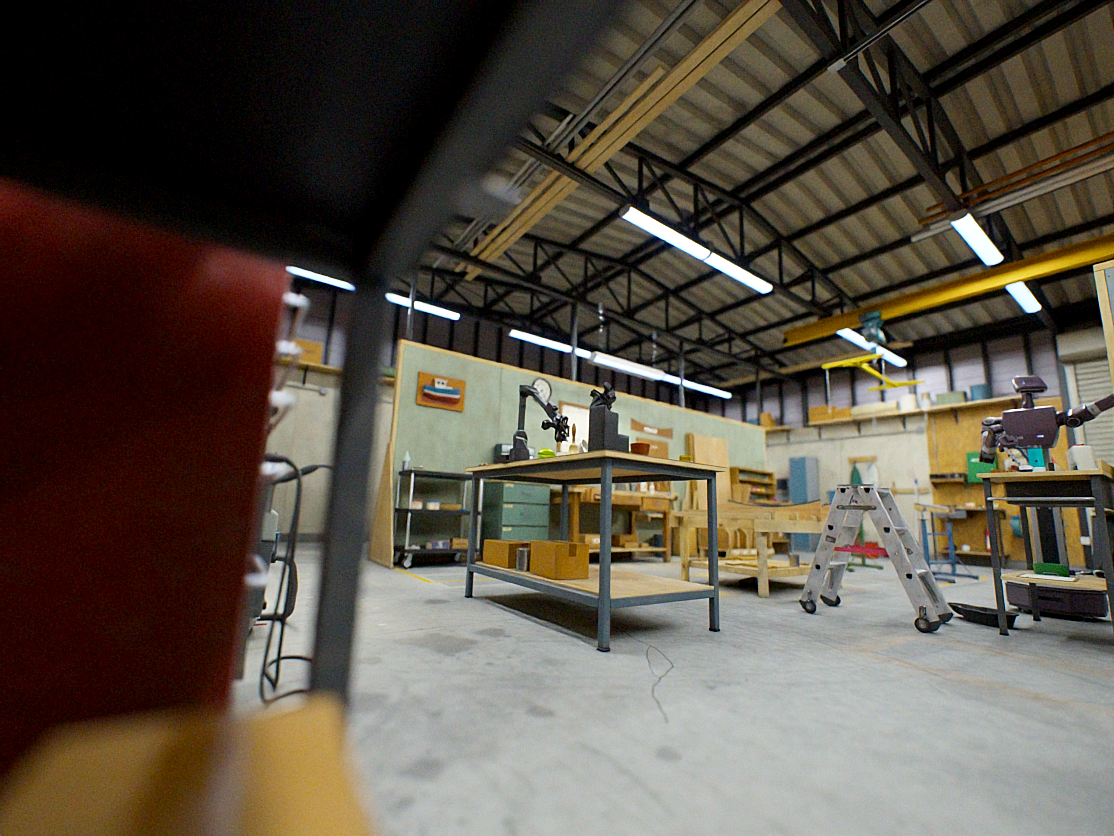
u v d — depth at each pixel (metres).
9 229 0.555
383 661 1.771
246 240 0.575
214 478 0.642
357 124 0.456
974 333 7.872
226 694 0.624
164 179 0.546
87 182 0.495
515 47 0.319
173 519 0.612
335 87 0.417
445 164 0.430
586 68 4.016
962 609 3.026
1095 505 2.416
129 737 0.331
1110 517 4.772
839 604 3.435
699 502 7.514
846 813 0.952
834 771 1.112
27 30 0.376
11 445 0.536
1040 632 2.750
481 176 0.521
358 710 1.340
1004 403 7.677
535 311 9.474
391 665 1.730
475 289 8.329
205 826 0.244
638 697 1.519
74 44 0.387
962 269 6.458
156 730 0.343
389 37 0.370
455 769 1.056
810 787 1.041
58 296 0.573
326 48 0.381
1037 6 3.647
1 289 0.545
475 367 5.611
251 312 0.690
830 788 1.040
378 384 0.644
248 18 0.360
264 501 1.302
